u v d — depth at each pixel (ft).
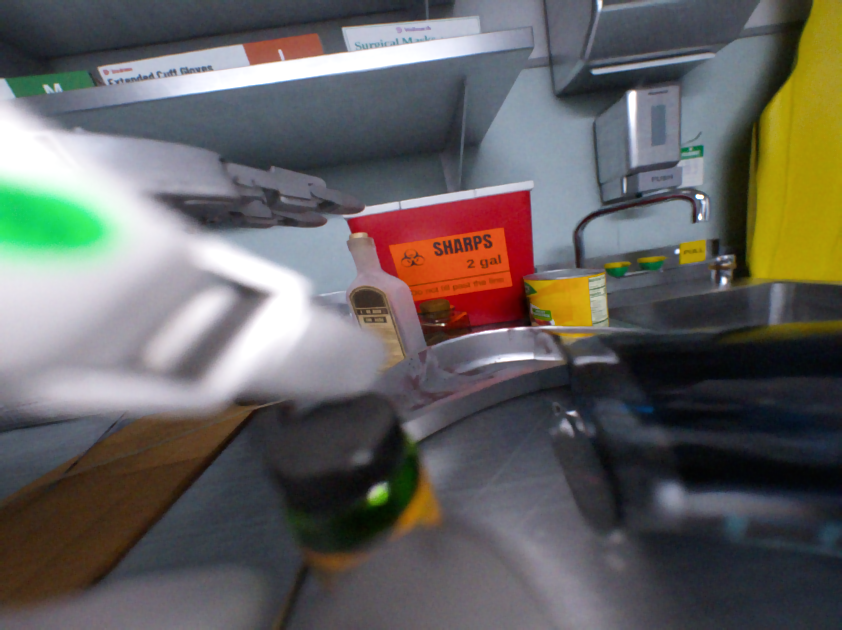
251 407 0.738
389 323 0.732
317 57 0.921
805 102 1.611
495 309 1.202
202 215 0.457
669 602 0.237
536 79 1.647
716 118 1.772
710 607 0.230
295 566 0.316
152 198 0.355
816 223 1.750
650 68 1.532
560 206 1.865
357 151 1.557
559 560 0.281
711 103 1.746
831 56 1.506
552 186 1.825
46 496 0.497
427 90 1.102
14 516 0.458
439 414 0.472
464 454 0.452
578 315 0.755
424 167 1.743
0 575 0.353
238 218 0.617
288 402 0.755
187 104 0.970
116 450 0.622
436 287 1.153
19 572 0.353
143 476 0.512
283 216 0.669
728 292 1.541
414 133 1.448
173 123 1.062
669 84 1.434
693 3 1.255
